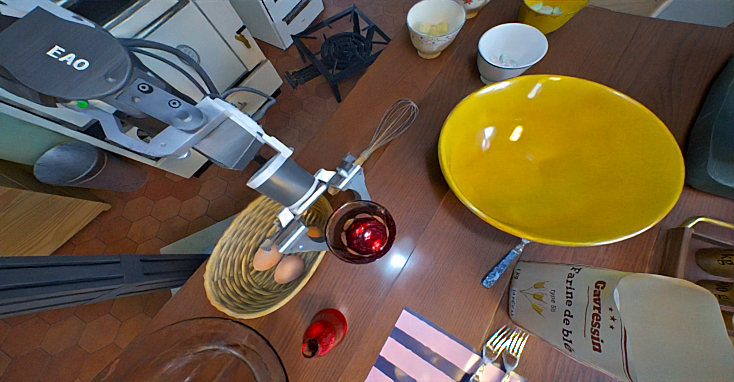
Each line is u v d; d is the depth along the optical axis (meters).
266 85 1.325
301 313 0.376
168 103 0.172
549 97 0.366
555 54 0.521
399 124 0.488
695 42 0.503
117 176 1.214
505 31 0.468
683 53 0.496
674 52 0.499
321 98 1.485
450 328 0.356
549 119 0.389
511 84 0.354
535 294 0.303
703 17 1.360
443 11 0.511
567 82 0.346
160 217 1.272
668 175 0.293
